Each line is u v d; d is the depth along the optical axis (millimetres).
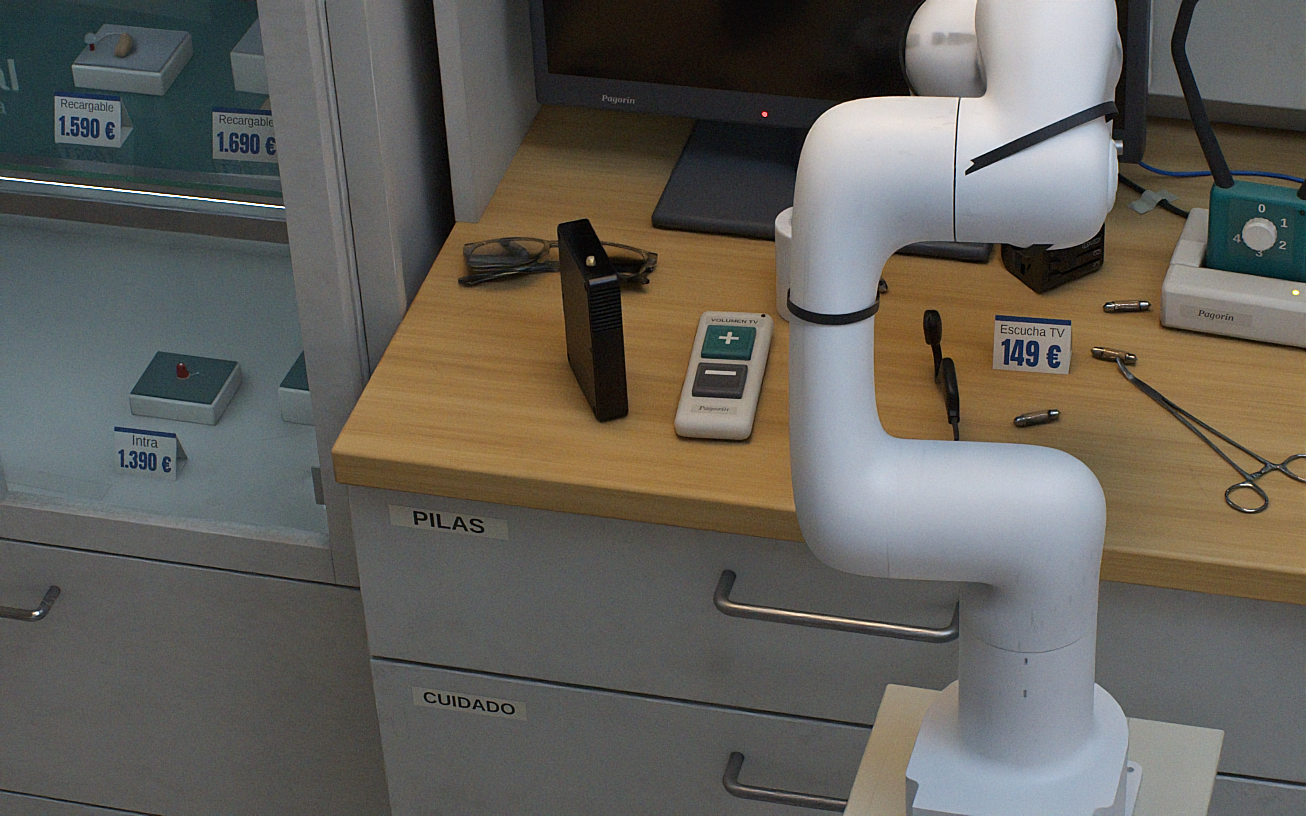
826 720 2373
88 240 2960
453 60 2447
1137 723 2150
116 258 2935
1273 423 2287
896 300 2424
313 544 2561
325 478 2515
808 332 1888
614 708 2414
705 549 2302
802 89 2469
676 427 2300
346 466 2324
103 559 2627
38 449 2722
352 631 2602
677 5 2453
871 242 1872
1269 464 2247
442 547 2365
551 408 2343
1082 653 1966
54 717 2752
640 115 2639
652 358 2383
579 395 2353
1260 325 2345
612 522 2310
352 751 2682
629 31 2478
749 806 2438
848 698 2350
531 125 2636
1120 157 2432
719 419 2293
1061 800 1991
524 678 2425
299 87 2306
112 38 2578
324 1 2292
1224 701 2263
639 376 2367
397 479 2319
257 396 2763
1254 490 2230
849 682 2341
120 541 2611
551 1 2480
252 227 2415
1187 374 2336
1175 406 2303
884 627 2253
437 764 2496
